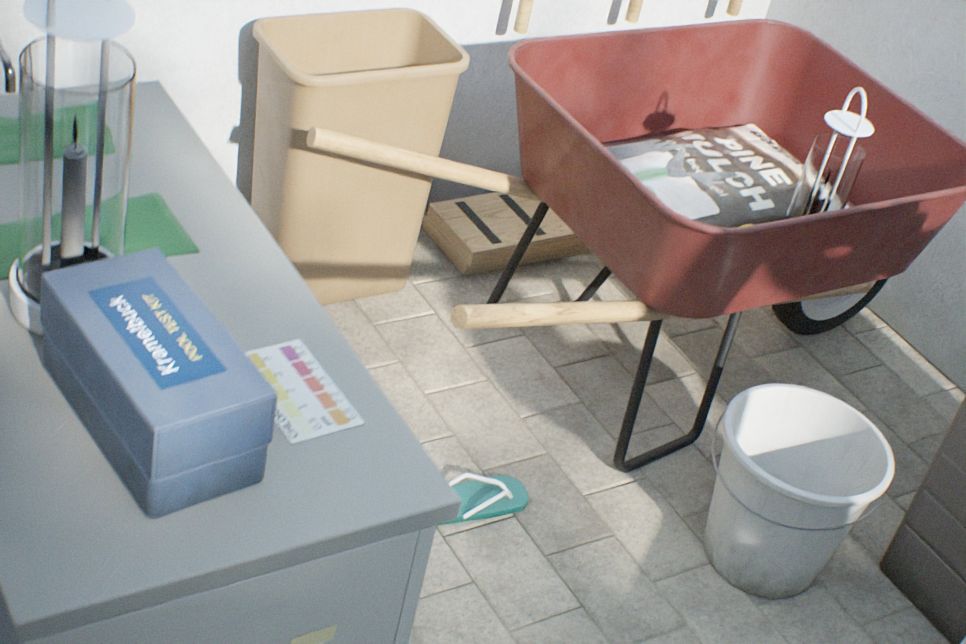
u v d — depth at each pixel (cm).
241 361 117.5
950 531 246.4
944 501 246.4
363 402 132.0
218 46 273.4
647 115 294.7
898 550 257.9
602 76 283.7
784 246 241.7
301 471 123.2
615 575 249.6
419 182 286.1
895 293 327.2
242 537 115.8
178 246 145.7
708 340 312.0
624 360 300.3
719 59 298.6
